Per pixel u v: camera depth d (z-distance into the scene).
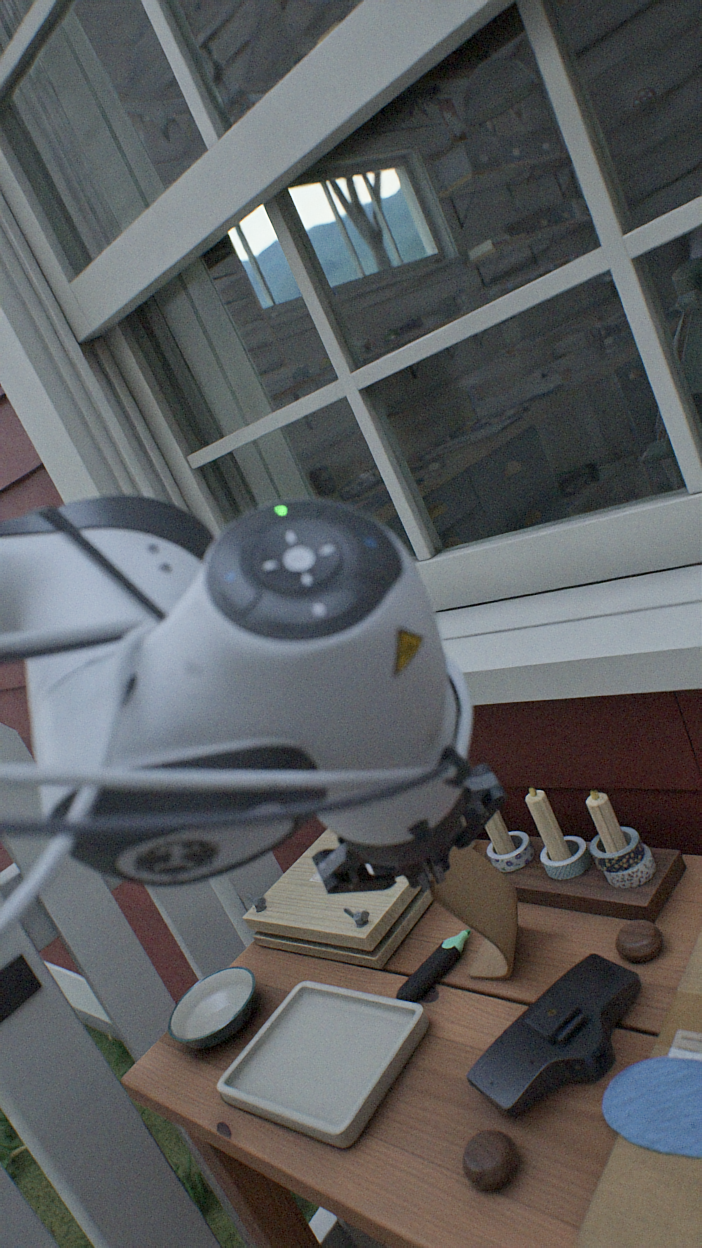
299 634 0.283
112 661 0.307
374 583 0.294
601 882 0.714
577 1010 0.584
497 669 0.732
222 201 0.798
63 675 0.335
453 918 0.788
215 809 0.310
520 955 0.703
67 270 0.998
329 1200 0.575
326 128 0.696
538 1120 0.553
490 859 0.798
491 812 0.523
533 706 0.799
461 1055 0.632
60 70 1.022
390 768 0.358
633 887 0.691
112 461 1.058
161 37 0.760
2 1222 0.797
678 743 0.712
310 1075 0.673
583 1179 0.503
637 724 0.732
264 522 0.311
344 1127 0.594
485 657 0.761
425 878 0.561
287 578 0.295
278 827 0.336
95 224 1.119
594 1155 0.514
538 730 0.807
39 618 0.362
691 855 0.724
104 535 0.373
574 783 0.802
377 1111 0.618
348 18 0.642
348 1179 0.575
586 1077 0.560
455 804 0.447
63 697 0.330
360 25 0.639
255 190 0.769
